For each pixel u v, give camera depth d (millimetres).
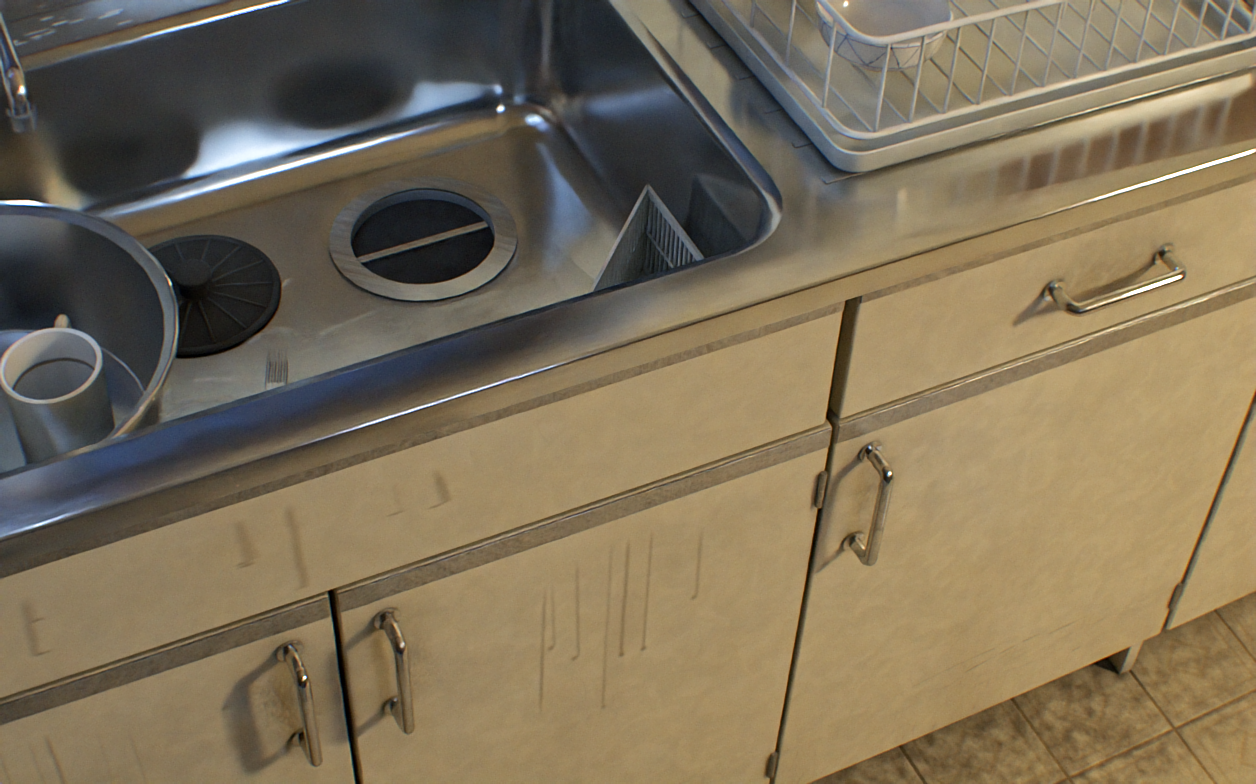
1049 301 1540
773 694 1783
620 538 1499
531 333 1325
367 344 1586
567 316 1338
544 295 1634
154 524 1252
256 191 1707
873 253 1395
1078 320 1579
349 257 1660
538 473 1398
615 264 1540
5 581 1226
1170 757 2093
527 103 1785
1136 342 1645
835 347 1454
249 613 1361
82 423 1424
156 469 1226
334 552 1357
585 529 1468
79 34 1554
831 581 1687
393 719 1533
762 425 1481
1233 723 2126
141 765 1428
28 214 1513
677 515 1512
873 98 1518
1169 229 1548
